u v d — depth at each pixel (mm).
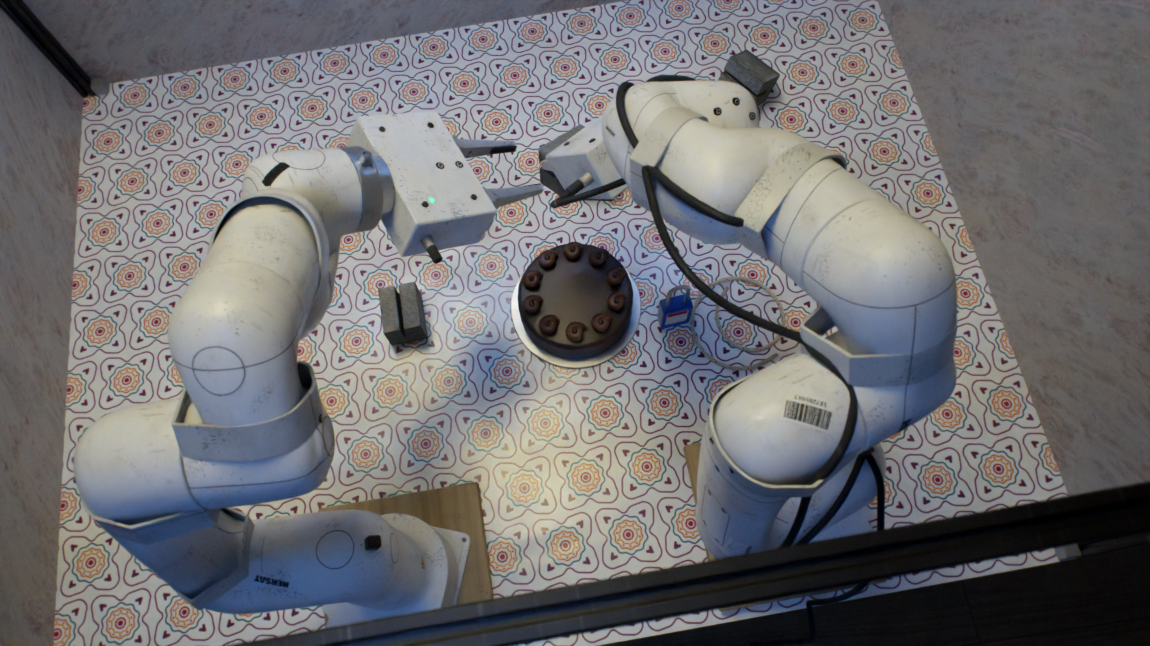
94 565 1011
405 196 764
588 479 1027
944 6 1091
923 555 369
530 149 1203
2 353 976
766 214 560
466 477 1034
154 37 1204
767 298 1106
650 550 994
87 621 987
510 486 1028
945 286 509
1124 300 847
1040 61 916
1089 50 837
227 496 567
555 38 1273
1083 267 902
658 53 1256
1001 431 1030
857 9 1273
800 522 604
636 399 1062
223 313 516
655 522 1006
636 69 1247
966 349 1070
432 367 1088
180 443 549
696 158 578
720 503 622
